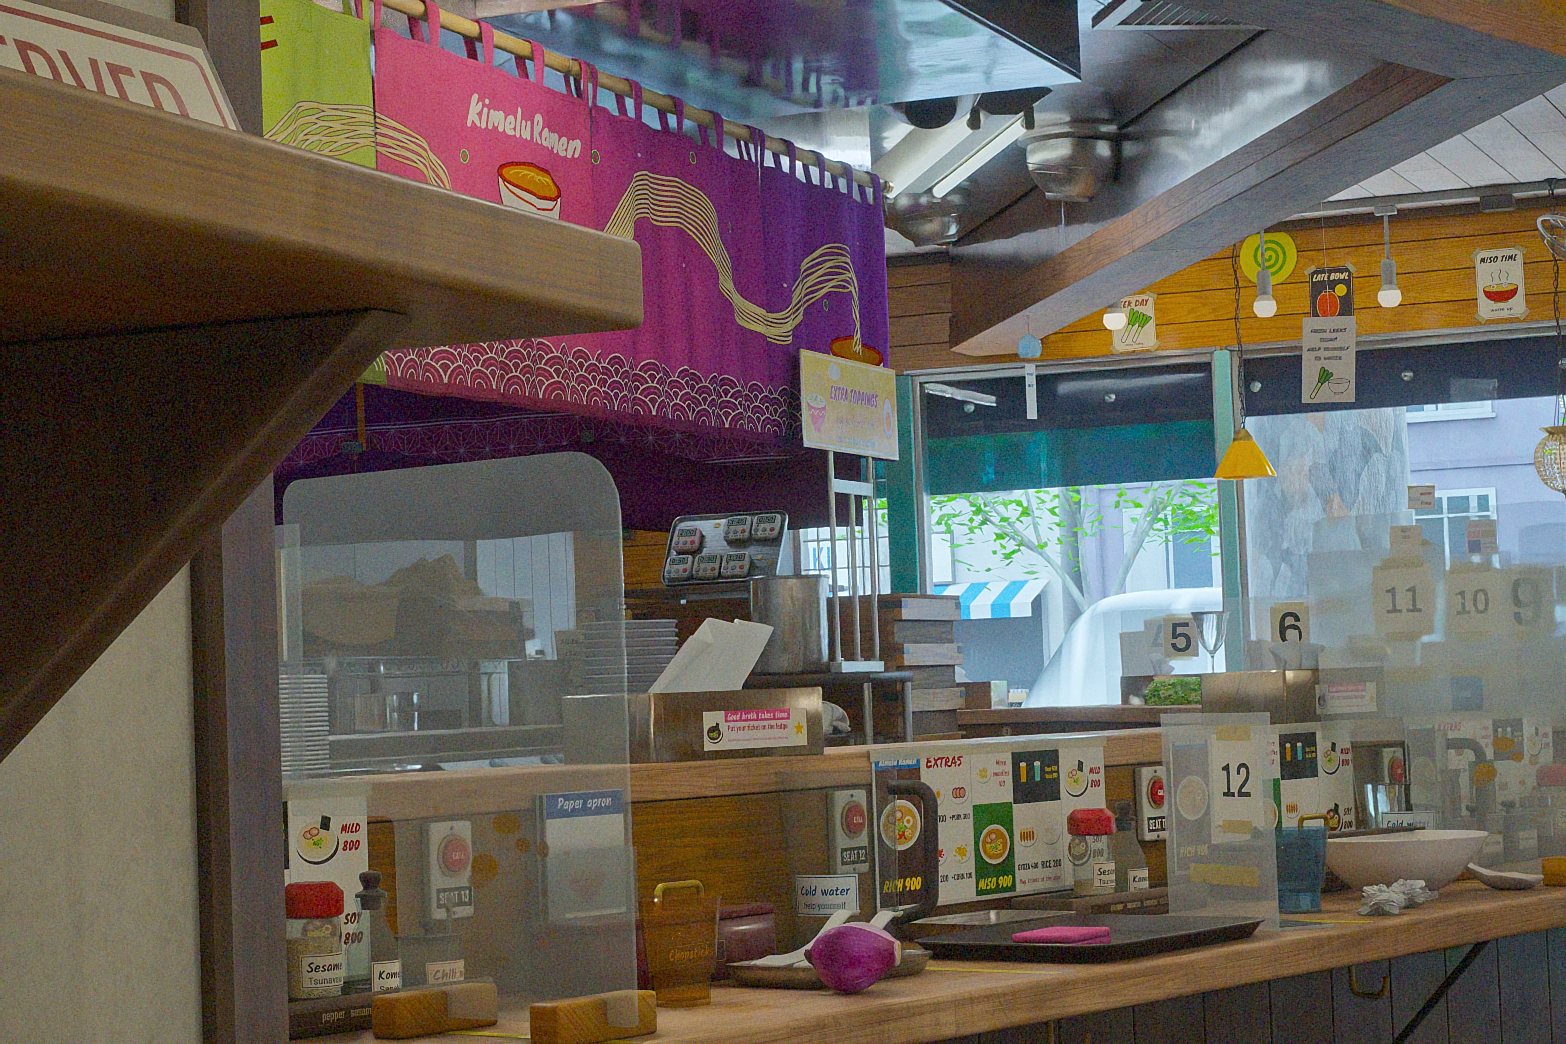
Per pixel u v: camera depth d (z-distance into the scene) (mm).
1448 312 9059
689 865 3038
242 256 605
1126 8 6061
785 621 6220
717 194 5816
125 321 698
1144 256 7456
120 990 896
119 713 903
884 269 6612
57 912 870
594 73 5356
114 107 549
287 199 602
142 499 711
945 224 8139
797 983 2768
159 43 746
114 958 894
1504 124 7725
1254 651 6445
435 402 7365
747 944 2911
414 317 711
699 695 3071
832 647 6448
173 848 924
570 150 5268
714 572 6587
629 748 3040
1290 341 9232
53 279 627
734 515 6669
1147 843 3655
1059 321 8745
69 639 718
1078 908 3353
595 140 5351
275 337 699
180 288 647
